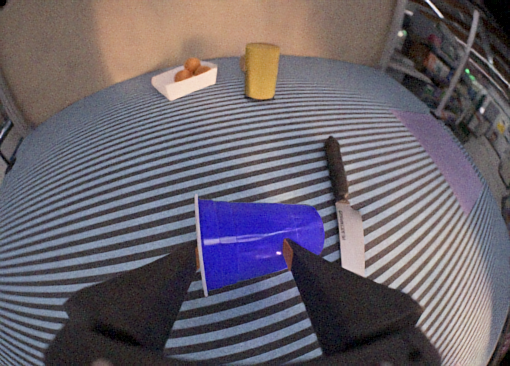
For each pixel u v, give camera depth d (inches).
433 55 41.35
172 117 13.84
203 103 14.95
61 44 10.41
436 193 10.39
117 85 19.31
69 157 11.70
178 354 5.59
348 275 3.04
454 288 6.04
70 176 10.53
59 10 5.98
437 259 7.45
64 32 9.28
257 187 10.21
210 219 5.41
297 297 7.14
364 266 7.57
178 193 9.90
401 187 10.55
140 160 11.24
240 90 16.36
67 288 6.32
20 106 12.06
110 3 9.92
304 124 13.56
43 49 8.91
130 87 18.26
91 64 15.51
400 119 16.13
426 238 8.34
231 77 18.22
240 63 17.74
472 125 108.24
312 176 10.73
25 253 6.67
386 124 14.97
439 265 7.20
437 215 9.25
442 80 52.94
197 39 19.56
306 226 6.30
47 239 7.64
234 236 5.37
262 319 6.64
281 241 5.82
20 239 7.11
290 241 5.42
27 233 7.53
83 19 9.66
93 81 17.63
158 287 2.66
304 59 24.06
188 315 6.62
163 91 14.41
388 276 7.35
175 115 13.99
